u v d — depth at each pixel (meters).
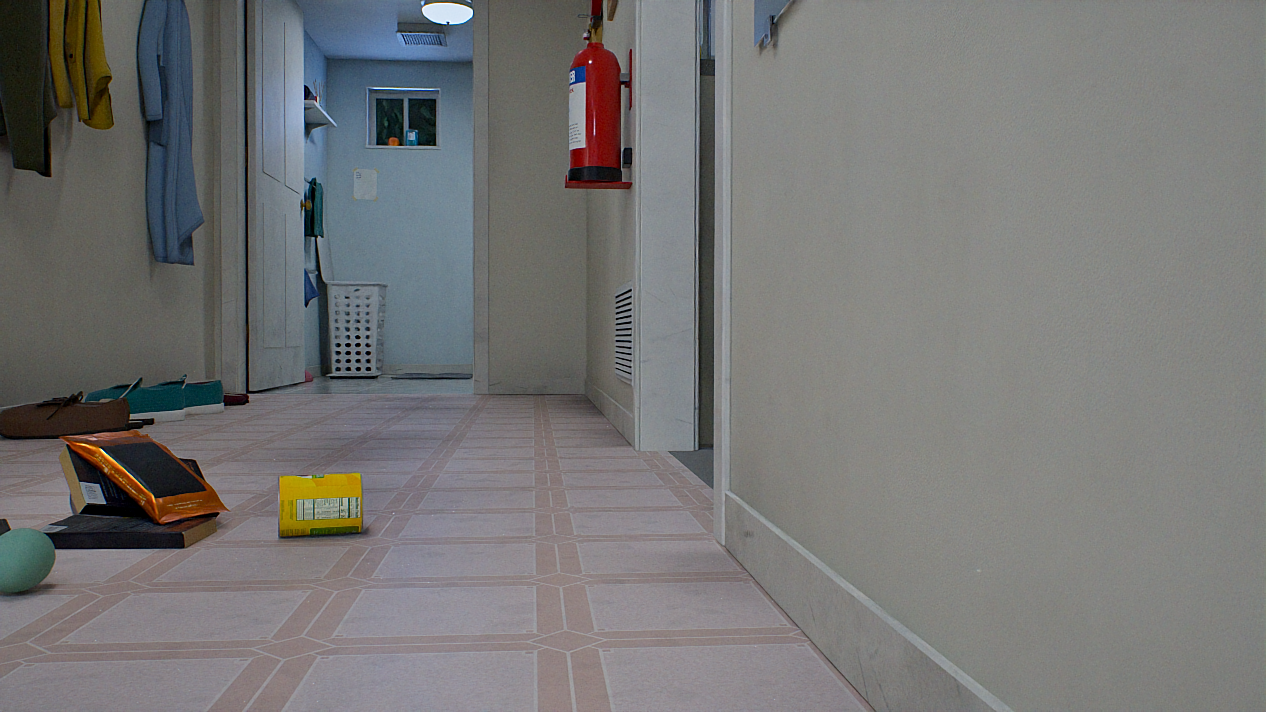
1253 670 0.350
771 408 1.058
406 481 1.844
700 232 2.498
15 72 2.608
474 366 4.637
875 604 0.727
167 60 3.800
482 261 4.630
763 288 1.095
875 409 0.737
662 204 2.332
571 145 2.535
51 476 1.896
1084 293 0.458
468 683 0.770
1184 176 0.387
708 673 0.794
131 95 3.594
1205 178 0.375
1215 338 0.370
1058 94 0.480
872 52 0.744
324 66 6.931
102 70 3.040
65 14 3.084
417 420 3.187
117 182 3.474
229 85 4.512
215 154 4.523
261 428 2.897
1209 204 0.373
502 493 1.706
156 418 3.114
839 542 0.823
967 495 0.581
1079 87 0.462
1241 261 0.356
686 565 1.171
